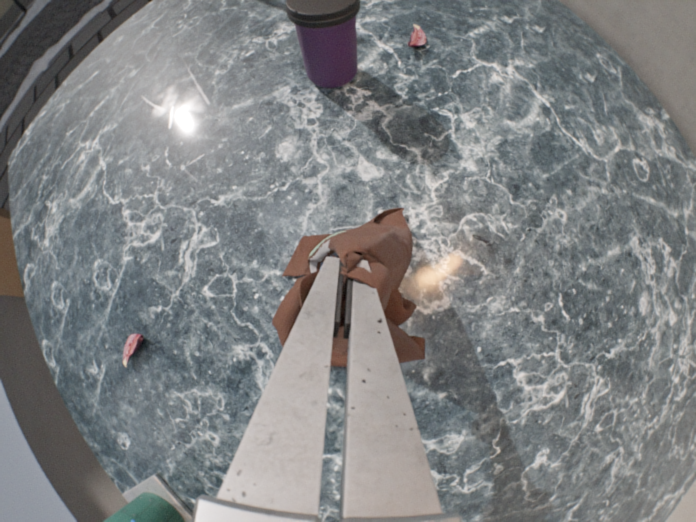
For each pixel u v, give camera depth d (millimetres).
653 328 300
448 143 353
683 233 318
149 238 352
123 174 370
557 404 297
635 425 277
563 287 320
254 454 63
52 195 378
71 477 1033
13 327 1208
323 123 364
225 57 394
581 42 384
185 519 278
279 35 395
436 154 352
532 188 341
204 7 426
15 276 1143
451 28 387
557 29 389
